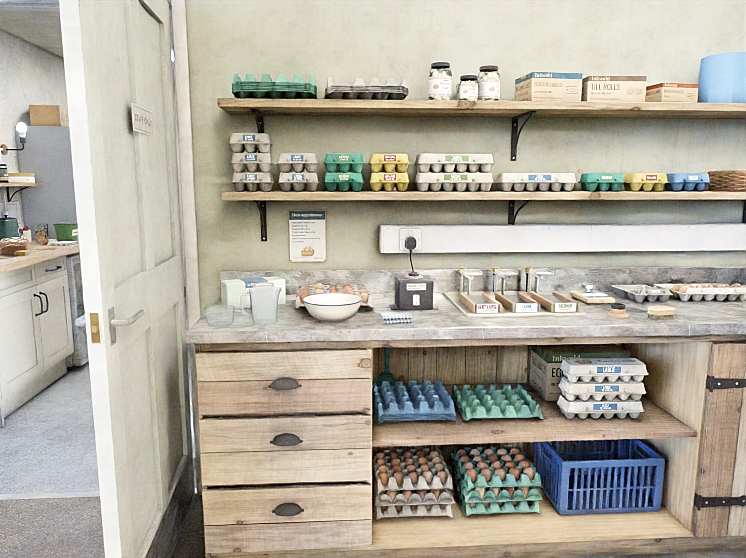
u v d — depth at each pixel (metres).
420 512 2.191
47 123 4.612
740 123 2.469
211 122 2.329
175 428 2.309
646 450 2.320
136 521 1.781
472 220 2.463
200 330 1.854
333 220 2.425
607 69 2.395
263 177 2.184
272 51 2.299
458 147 2.409
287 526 1.991
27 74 4.741
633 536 2.108
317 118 2.353
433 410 2.134
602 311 2.129
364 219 2.433
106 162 1.569
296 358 1.894
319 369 1.905
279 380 1.888
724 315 2.065
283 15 2.280
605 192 2.207
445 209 2.448
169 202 2.267
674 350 2.206
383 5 2.298
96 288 1.461
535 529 2.136
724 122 2.464
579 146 2.441
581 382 2.161
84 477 2.733
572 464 2.188
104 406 1.513
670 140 2.461
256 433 1.927
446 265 2.489
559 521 2.186
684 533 2.120
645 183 2.290
